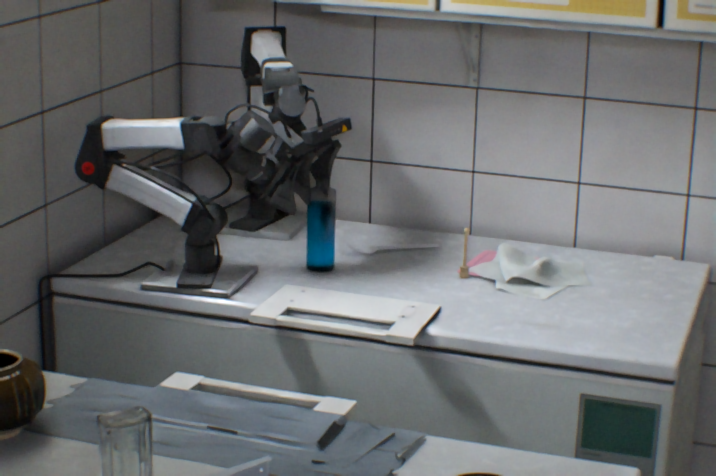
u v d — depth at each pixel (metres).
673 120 3.124
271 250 3.164
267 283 2.944
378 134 3.370
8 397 2.132
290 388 2.841
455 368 2.707
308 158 2.919
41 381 2.194
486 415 2.712
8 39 2.747
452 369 2.710
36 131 2.893
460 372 2.706
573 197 3.251
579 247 3.279
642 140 3.160
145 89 3.333
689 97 3.098
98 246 3.208
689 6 2.752
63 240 3.053
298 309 2.781
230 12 3.410
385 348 2.747
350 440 2.213
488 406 2.706
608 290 2.946
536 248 3.221
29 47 2.825
